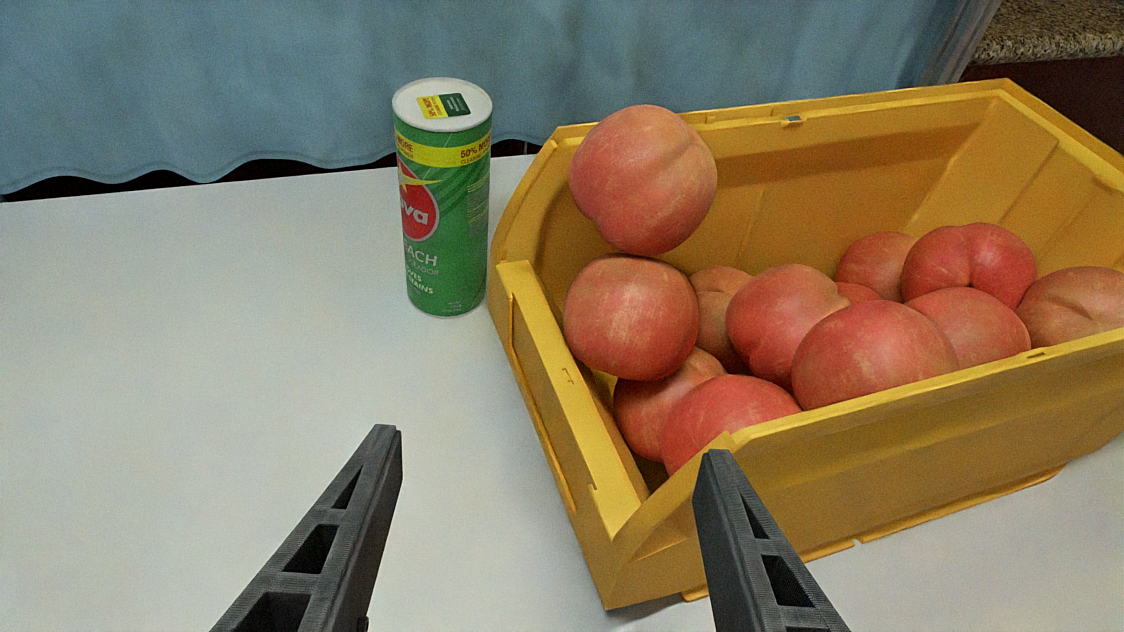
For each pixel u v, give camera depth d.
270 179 0.680
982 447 0.402
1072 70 1.336
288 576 0.098
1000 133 0.528
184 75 0.595
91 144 0.623
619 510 0.354
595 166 0.379
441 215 0.498
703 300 0.509
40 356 0.514
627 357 0.393
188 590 0.411
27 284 0.560
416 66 0.672
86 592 0.405
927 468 0.396
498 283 0.471
